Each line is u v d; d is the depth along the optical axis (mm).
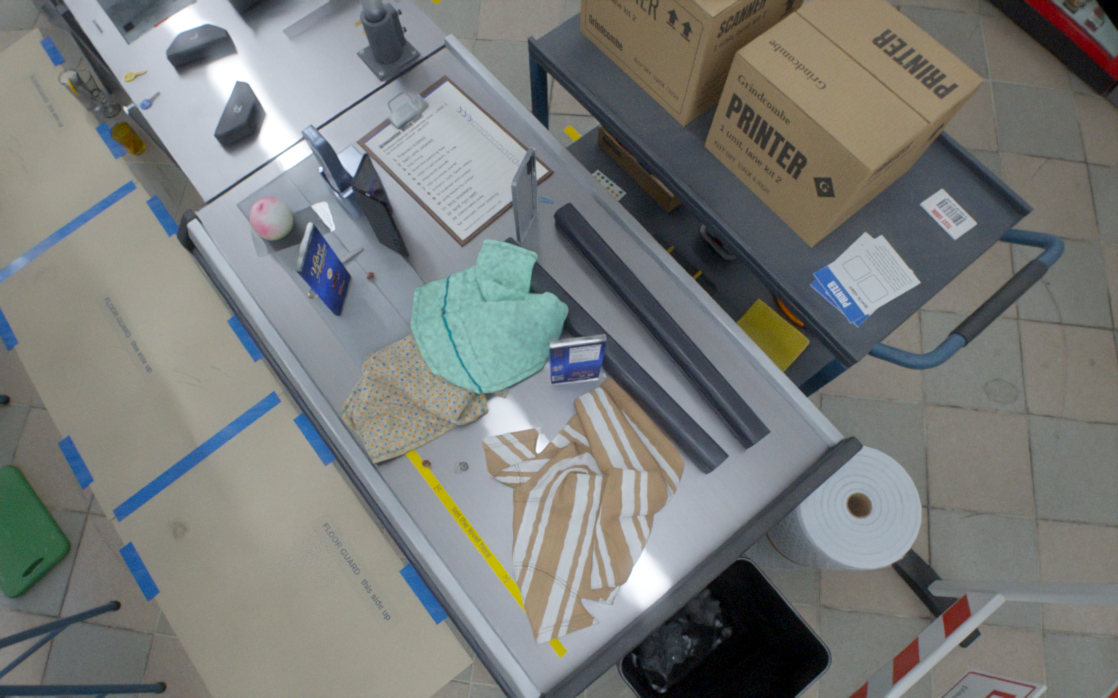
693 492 909
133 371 1933
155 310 1986
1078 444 1741
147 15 1316
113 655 1709
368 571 1737
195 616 1725
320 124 1108
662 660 1638
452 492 924
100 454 1865
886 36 828
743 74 847
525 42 2210
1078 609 1624
